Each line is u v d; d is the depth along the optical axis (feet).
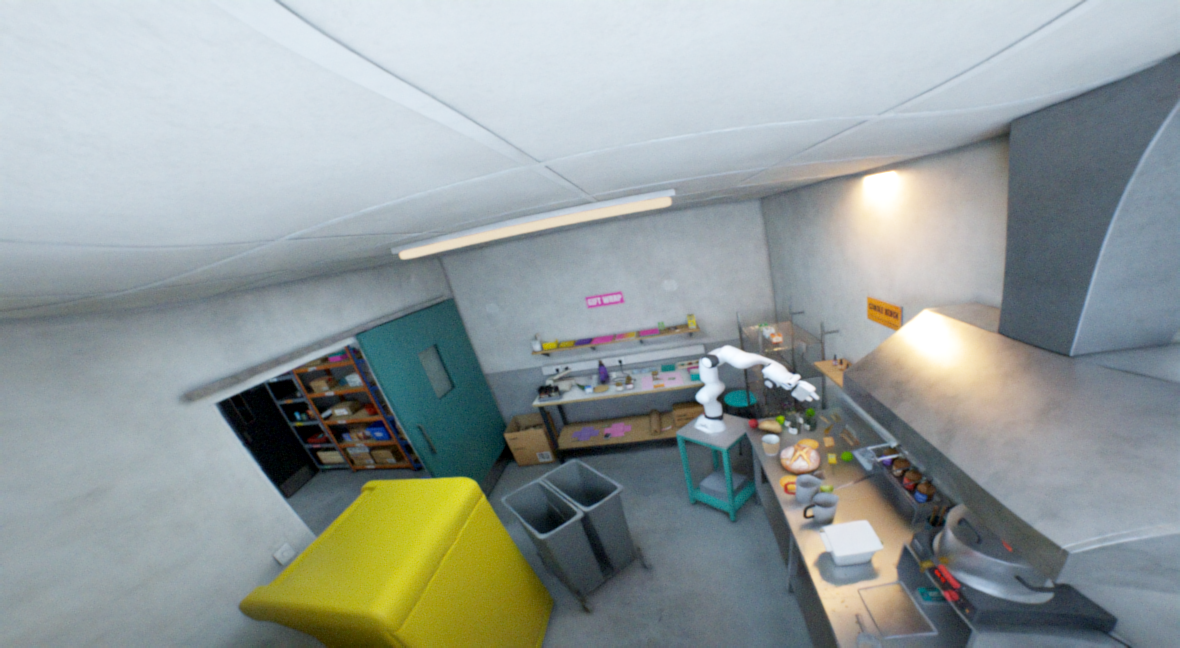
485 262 11.403
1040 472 1.675
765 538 7.572
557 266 11.316
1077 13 0.888
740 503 8.372
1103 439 1.584
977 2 0.737
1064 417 1.772
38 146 0.697
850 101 1.439
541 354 11.822
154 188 0.928
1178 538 1.306
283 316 5.809
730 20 0.710
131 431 3.471
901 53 0.935
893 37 0.832
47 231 1.128
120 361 3.498
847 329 6.839
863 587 3.558
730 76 1.077
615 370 12.502
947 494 4.235
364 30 0.536
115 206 0.999
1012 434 1.946
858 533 4.030
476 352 12.599
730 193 6.794
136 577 3.339
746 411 11.595
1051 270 2.015
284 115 0.741
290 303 5.994
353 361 11.378
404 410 8.277
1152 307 1.832
